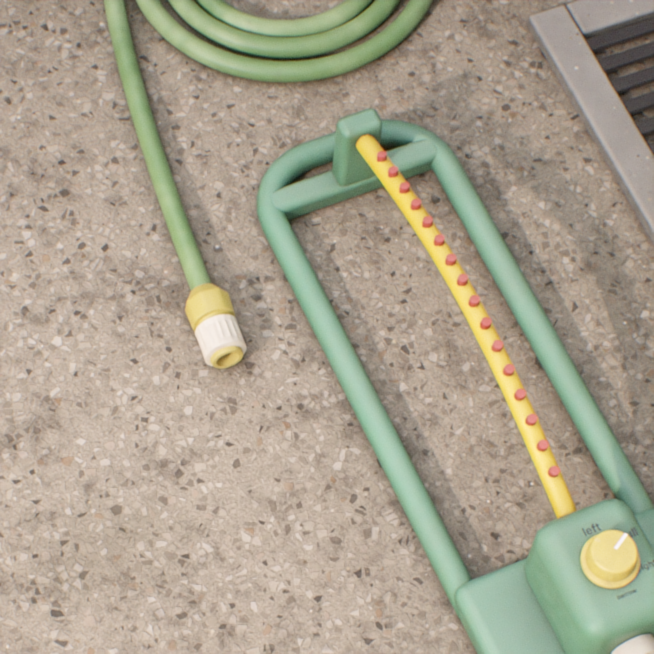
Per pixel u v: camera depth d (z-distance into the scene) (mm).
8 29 1623
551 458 1358
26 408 1469
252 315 1510
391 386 1486
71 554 1418
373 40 1609
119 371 1485
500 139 1589
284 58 1615
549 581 1328
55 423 1464
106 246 1534
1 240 1533
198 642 1391
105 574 1412
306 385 1485
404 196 1440
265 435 1465
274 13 1639
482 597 1380
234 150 1577
